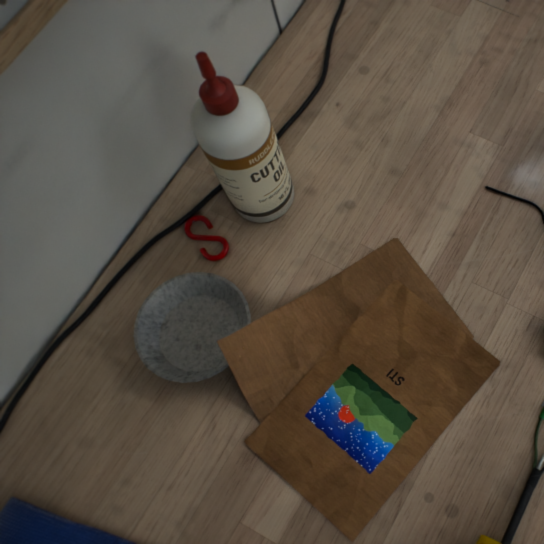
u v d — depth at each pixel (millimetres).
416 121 711
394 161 694
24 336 607
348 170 692
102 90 559
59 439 601
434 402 601
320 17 766
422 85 728
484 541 526
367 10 767
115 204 640
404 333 624
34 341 622
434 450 587
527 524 563
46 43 488
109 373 622
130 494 582
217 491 581
